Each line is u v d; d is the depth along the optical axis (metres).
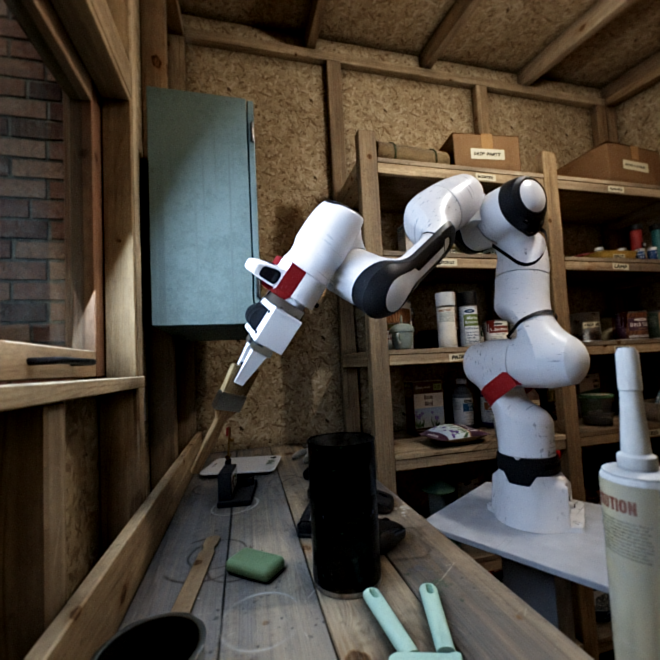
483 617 0.422
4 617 0.319
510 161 1.357
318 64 1.556
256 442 1.395
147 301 0.941
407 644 0.364
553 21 1.506
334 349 1.497
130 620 0.448
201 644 0.258
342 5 1.413
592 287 1.857
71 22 0.495
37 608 0.325
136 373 0.620
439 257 0.654
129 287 0.623
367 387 1.521
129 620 0.448
